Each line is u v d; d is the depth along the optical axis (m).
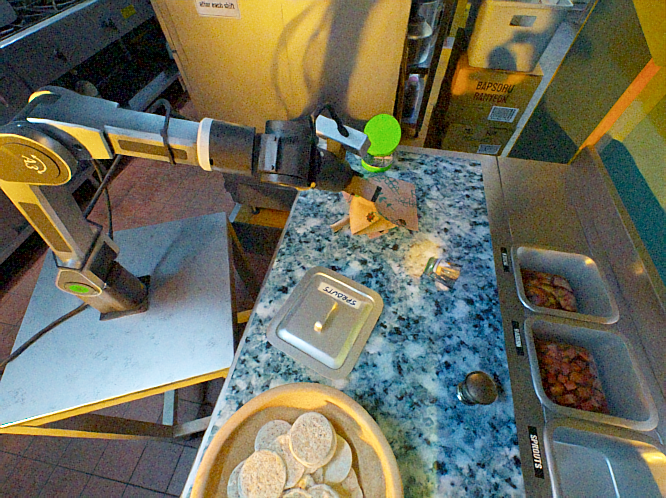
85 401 0.505
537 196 0.691
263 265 1.606
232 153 0.321
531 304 0.529
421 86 2.027
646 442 0.410
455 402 0.438
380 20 0.700
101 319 0.586
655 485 0.407
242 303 1.477
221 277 0.647
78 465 1.097
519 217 0.653
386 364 0.468
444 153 0.781
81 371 0.533
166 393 1.050
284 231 0.626
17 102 1.423
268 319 0.510
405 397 0.441
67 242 0.422
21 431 0.528
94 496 1.047
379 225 0.630
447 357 0.475
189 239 0.706
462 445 0.407
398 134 0.654
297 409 0.388
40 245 1.675
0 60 1.338
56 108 0.286
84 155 0.307
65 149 0.294
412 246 0.602
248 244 1.580
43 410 0.497
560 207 0.671
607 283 0.554
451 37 3.397
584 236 0.623
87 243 0.462
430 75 1.536
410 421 0.423
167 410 1.019
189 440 1.144
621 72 0.713
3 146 0.272
